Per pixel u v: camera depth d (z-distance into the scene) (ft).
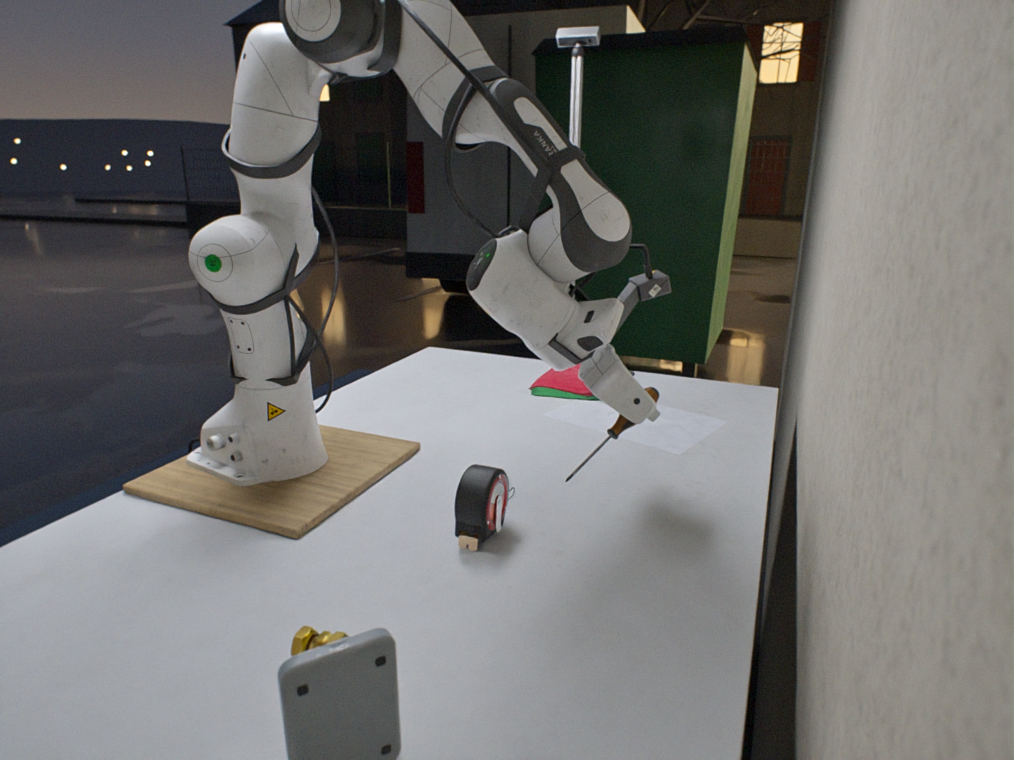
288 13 2.508
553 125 2.624
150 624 2.303
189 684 2.034
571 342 2.744
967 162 0.957
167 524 2.958
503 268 2.651
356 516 3.042
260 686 2.030
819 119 9.245
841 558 1.701
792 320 10.084
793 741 2.220
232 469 3.326
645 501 3.199
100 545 2.786
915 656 0.890
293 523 2.883
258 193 3.077
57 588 2.495
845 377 2.149
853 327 2.107
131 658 2.140
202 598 2.447
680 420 4.248
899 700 0.941
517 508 3.125
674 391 4.816
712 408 4.472
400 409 4.416
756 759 4.154
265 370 3.154
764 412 4.402
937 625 0.812
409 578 2.580
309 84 2.843
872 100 2.404
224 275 2.782
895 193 1.596
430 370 5.286
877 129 2.135
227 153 2.885
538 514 3.071
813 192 7.879
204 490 3.173
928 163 1.241
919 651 0.875
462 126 2.688
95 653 2.159
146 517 3.016
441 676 2.078
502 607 2.412
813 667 1.965
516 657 2.162
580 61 4.664
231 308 2.958
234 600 2.438
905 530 1.047
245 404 3.229
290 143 2.876
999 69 0.852
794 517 3.719
